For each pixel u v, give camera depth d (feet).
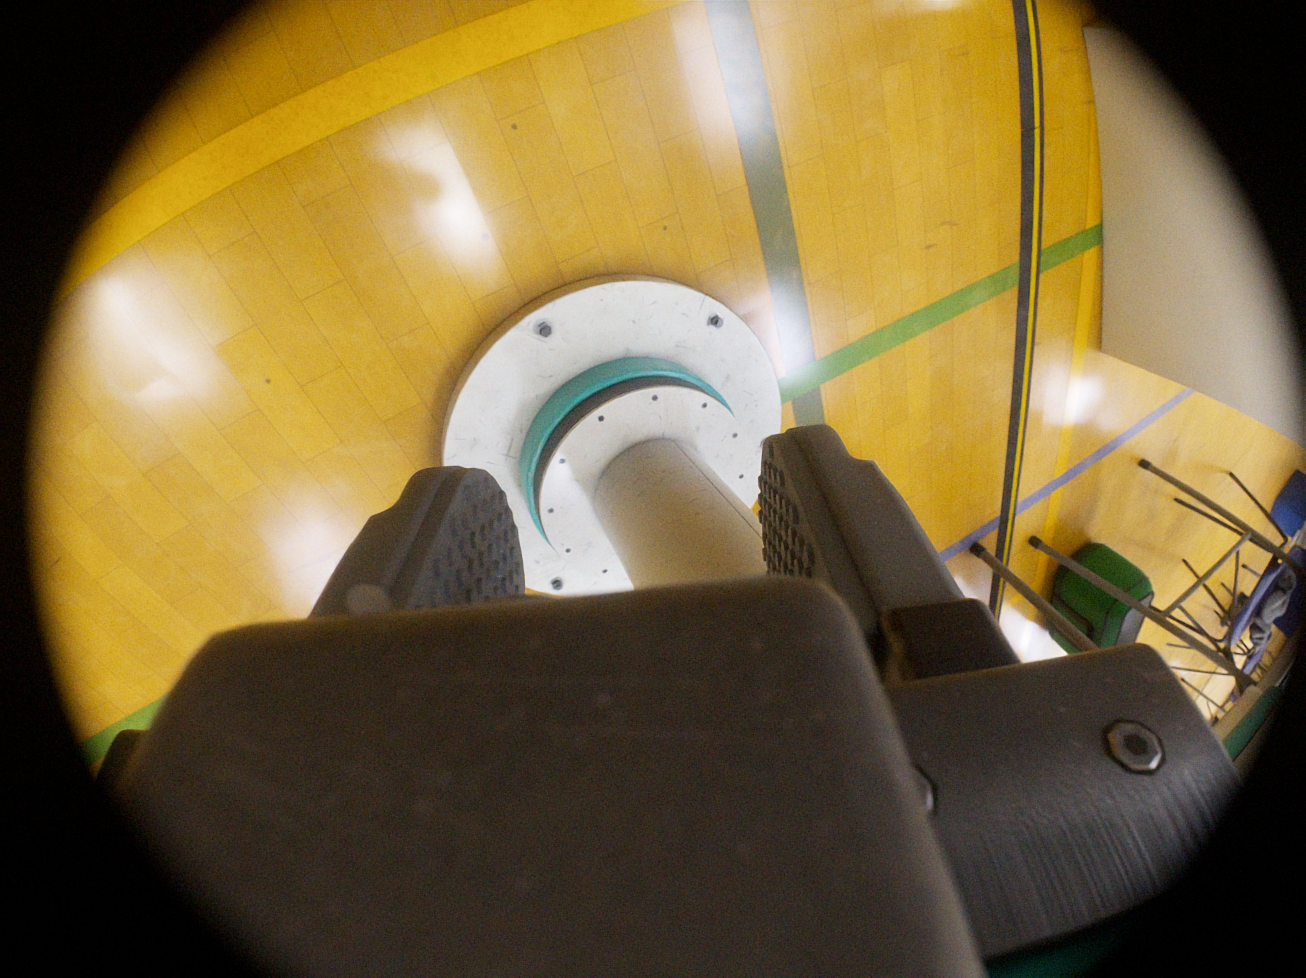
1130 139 2.907
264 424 2.202
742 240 2.619
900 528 0.218
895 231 2.913
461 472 0.294
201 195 1.722
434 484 0.278
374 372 2.284
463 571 0.266
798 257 2.772
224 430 2.145
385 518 0.259
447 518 0.260
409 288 2.178
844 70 2.371
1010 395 3.997
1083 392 4.379
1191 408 5.439
